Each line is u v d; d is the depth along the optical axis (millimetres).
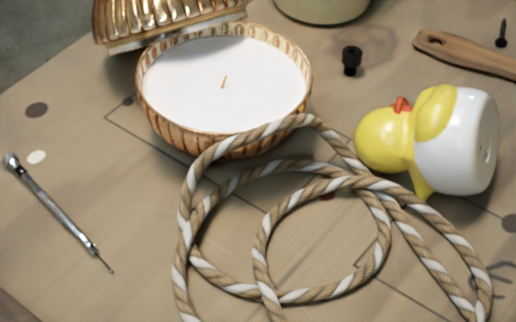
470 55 605
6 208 513
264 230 497
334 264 492
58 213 504
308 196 516
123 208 515
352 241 503
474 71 604
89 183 527
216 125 509
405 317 470
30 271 483
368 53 614
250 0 558
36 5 1846
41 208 513
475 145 479
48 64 598
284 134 511
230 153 502
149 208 516
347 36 626
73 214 511
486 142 503
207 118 513
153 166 538
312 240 503
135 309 469
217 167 539
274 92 529
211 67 543
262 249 486
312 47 617
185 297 465
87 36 619
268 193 526
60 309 467
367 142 516
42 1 1855
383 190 515
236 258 493
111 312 467
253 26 556
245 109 519
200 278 483
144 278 482
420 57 613
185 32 531
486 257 498
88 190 524
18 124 559
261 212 516
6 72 1703
